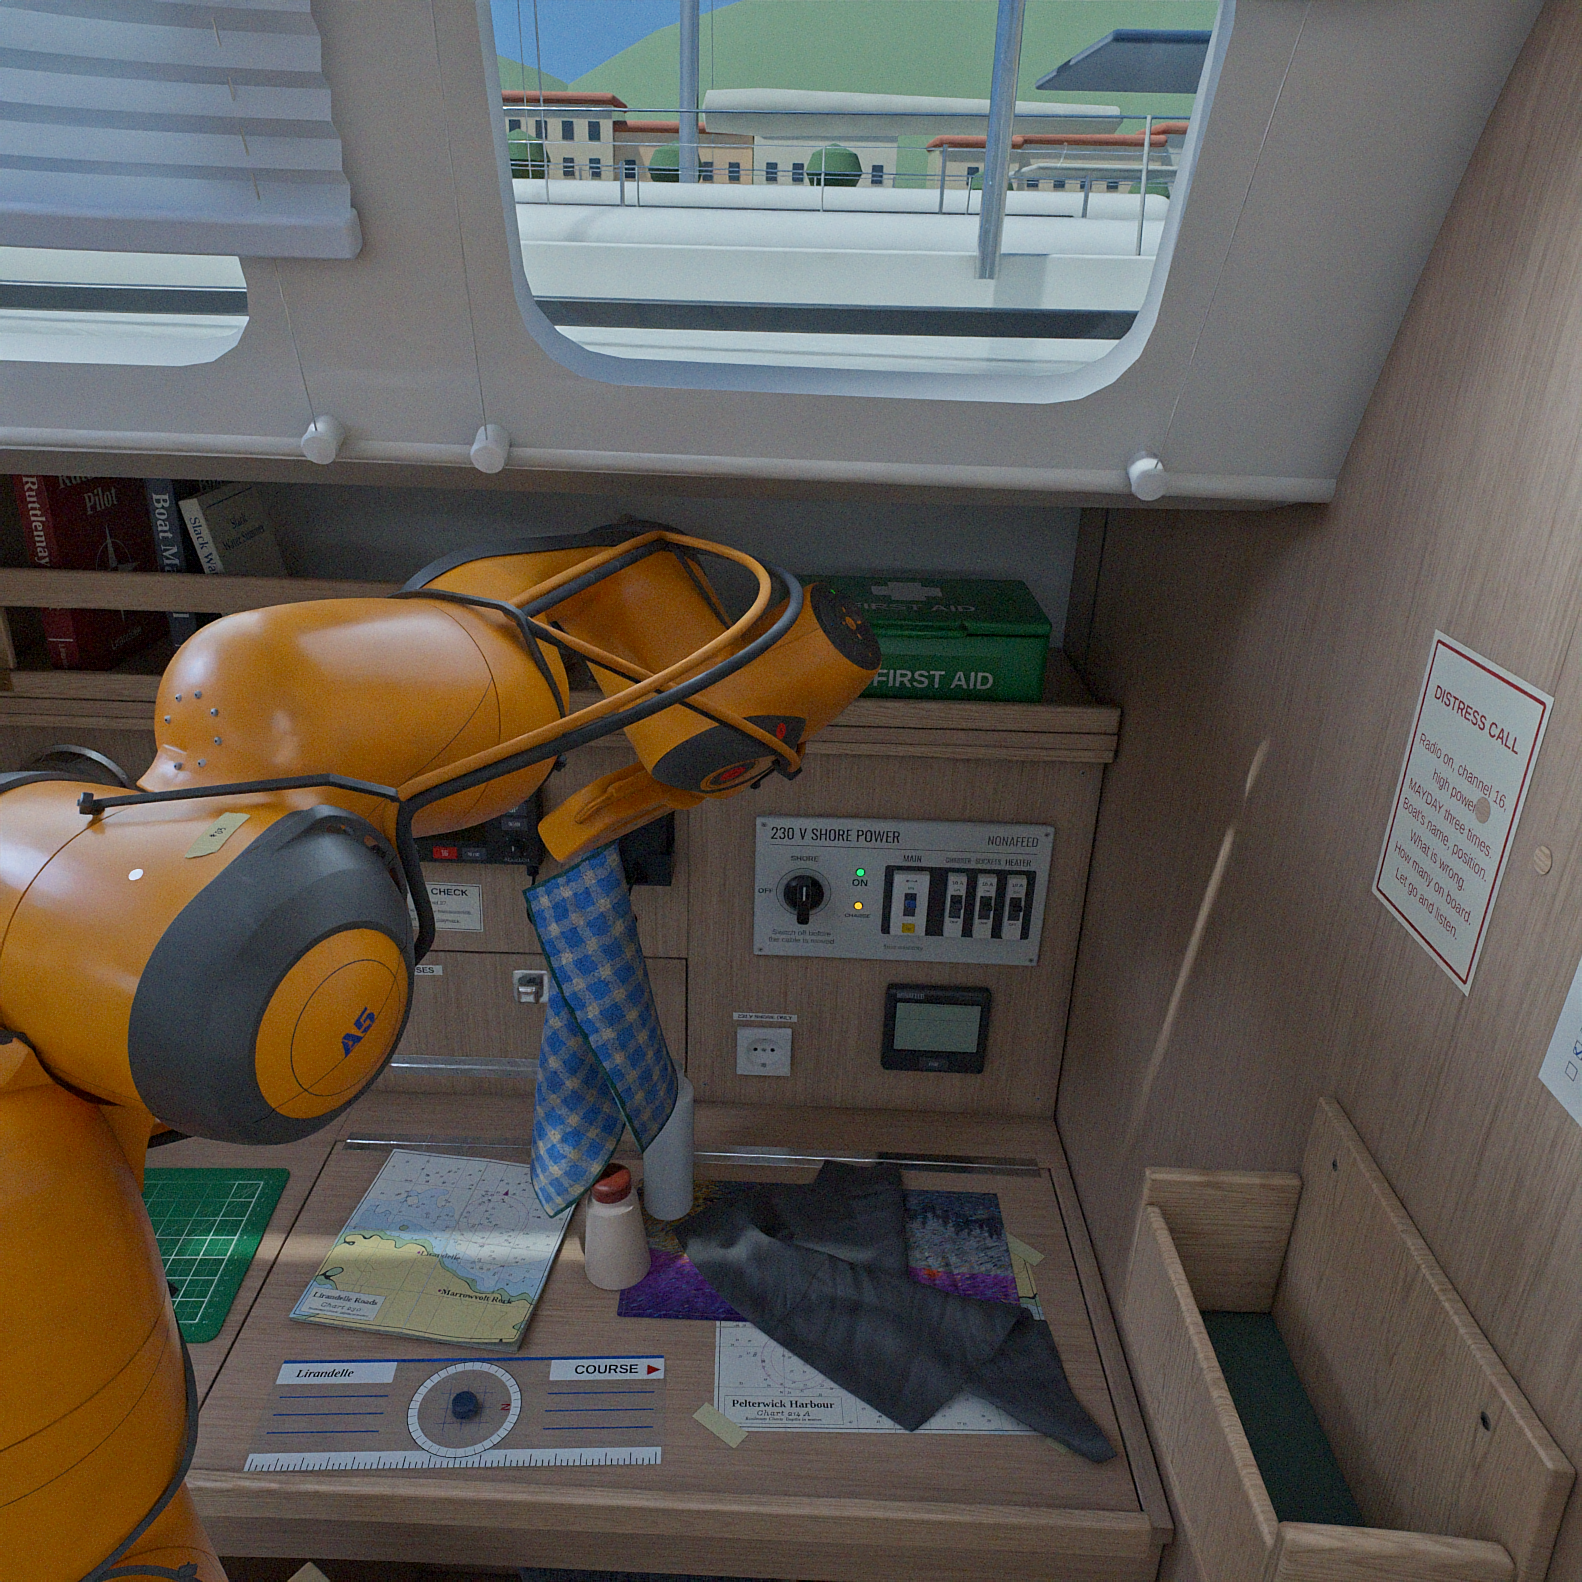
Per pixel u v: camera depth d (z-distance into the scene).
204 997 0.391
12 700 1.194
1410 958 0.634
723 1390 1.055
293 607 0.499
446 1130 1.348
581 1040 1.078
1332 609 0.738
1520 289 0.559
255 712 0.462
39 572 1.144
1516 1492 0.522
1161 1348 0.693
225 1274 1.153
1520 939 0.541
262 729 0.462
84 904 0.415
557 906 1.030
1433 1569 0.527
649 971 1.332
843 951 1.305
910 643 1.179
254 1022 0.395
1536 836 0.532
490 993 1.349
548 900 1.034
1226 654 0.908
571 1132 1.099
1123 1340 1.111
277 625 0.478
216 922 0.401
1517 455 0.556
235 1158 1.301
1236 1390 0.713
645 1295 1.145
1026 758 1.189
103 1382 0.431
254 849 0.425
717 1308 1.134
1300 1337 0.724
